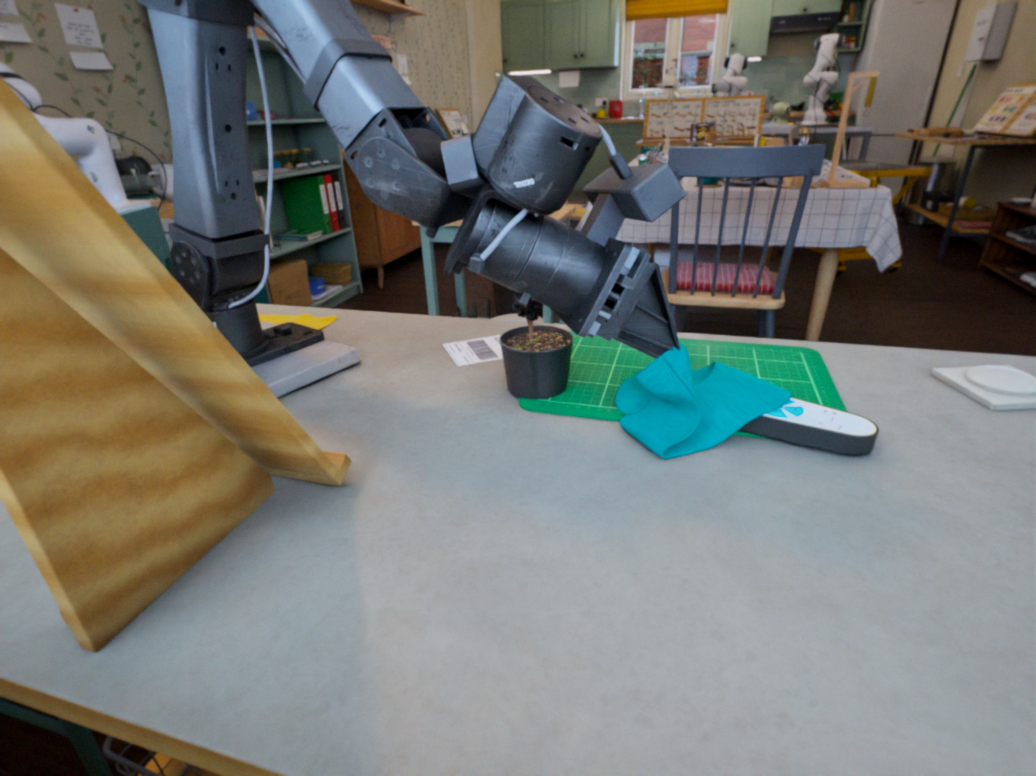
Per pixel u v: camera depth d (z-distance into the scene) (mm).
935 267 3718
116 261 258
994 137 3479
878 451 461
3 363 254
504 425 522
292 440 379
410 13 4149
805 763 246
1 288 250
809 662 290
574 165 364
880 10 5191
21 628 329
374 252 3608
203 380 338
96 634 310
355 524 402
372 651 306
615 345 678
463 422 529
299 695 284
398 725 268
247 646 312
